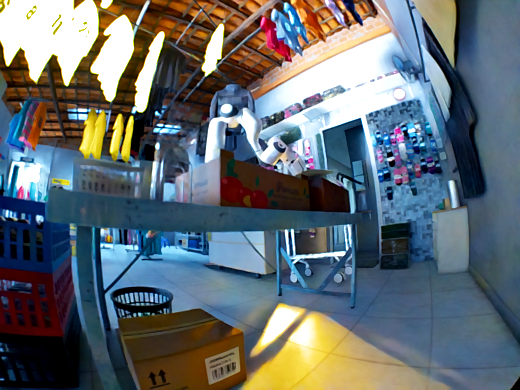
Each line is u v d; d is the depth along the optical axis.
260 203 0.684
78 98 3.296
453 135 1.081
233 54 3.571
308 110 3.084
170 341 0.451
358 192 3.779
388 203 2.268
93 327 0.269
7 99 1.809
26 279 0.272
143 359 0.329
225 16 2.494
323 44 3.221
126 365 0.474
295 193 0.846
